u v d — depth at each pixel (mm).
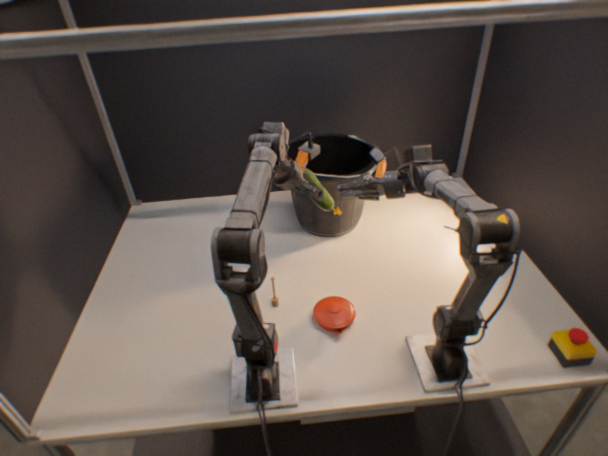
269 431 1444
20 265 920
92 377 994
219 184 1630
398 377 955
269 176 820
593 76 949
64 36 421
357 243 1370
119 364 1022
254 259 682
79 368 1018
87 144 1301
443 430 1416
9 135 922
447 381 923
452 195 801
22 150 964
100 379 989
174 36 434
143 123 1456
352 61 1393
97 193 1341
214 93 1416
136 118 1443
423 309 1120
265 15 1285
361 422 1454
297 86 1427
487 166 1473
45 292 1005
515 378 937
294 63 1380
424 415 1463
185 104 1429
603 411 1668
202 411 909
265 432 868
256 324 741
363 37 1350
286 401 903
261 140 858
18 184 938
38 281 981
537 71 1148
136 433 889
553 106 1095
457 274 1225
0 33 921
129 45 432
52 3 1160
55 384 983
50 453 930
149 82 1374
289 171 972
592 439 1581
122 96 1394
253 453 1384
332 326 1048
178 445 1418
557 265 1138
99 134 1396
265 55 1356
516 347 1005
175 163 1559
